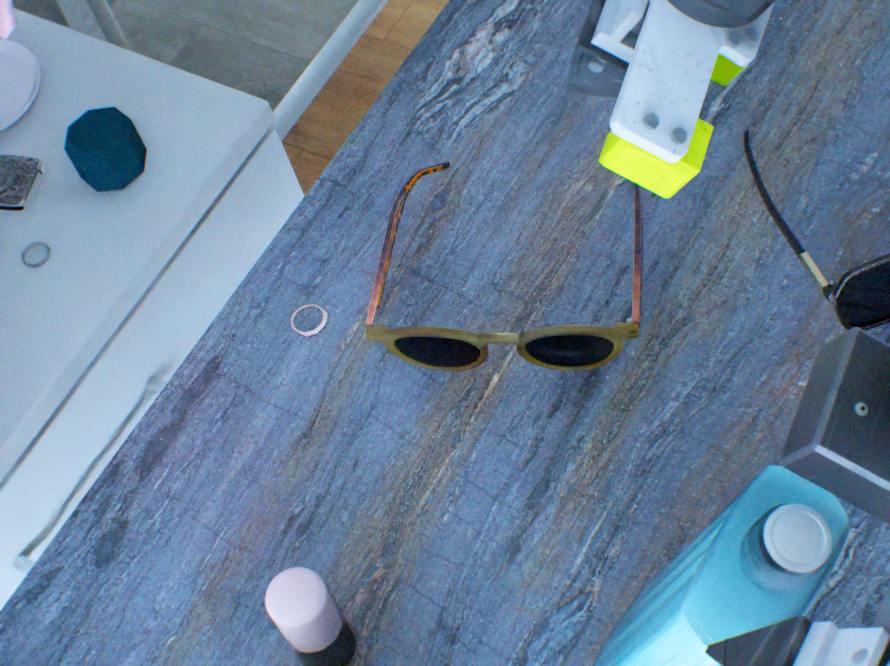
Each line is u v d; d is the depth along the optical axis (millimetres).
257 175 1357
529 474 945
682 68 630
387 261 995
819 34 1070
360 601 924
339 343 1014
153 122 1342
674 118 622
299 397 999
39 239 1301
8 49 1402
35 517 1268
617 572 905
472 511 940
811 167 1018
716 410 945
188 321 1347
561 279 1009
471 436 965
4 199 1316
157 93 1358
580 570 910
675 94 625
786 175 1019
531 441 956
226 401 1007
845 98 1041
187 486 981
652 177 632
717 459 929
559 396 968
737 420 940
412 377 992
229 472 981
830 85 1048
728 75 654
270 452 983
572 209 1034
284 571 865
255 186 1360
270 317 1033
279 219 1405
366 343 1010
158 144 1329
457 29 1127
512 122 1078
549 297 1004
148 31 2487
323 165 2295
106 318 1255
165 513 974
